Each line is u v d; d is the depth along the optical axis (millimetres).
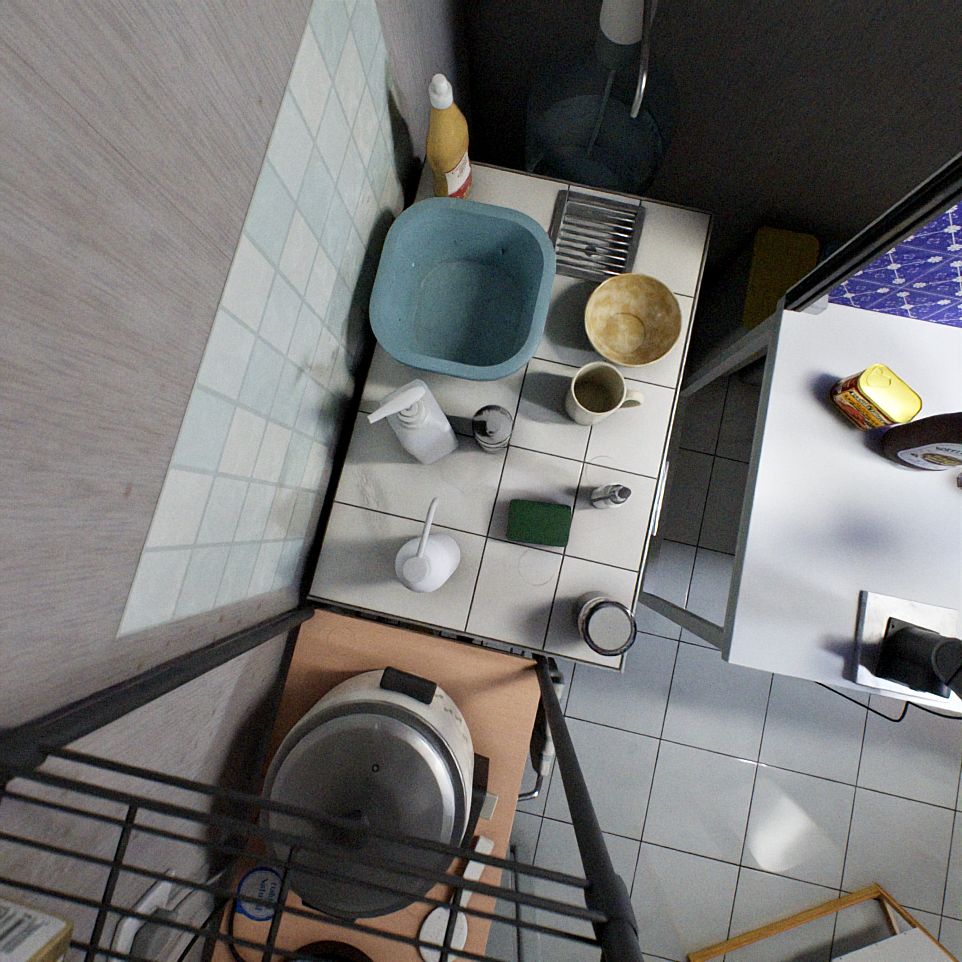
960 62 872
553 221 863
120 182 327
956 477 861
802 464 864
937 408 873
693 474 1639
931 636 762
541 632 791
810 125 1054
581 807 389
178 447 442
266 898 690
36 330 295
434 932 740
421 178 872
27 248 280
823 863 1515
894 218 652
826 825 1526
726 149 1162
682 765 1545
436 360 714
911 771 1542
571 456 820
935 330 888
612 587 798
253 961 743
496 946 1112
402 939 279
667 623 1590
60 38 272
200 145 388
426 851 589
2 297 273
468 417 827
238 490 558
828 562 846
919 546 849
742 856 1518
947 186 566
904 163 1092
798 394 877
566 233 898
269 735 834
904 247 717
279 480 653
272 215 502
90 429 348
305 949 735
